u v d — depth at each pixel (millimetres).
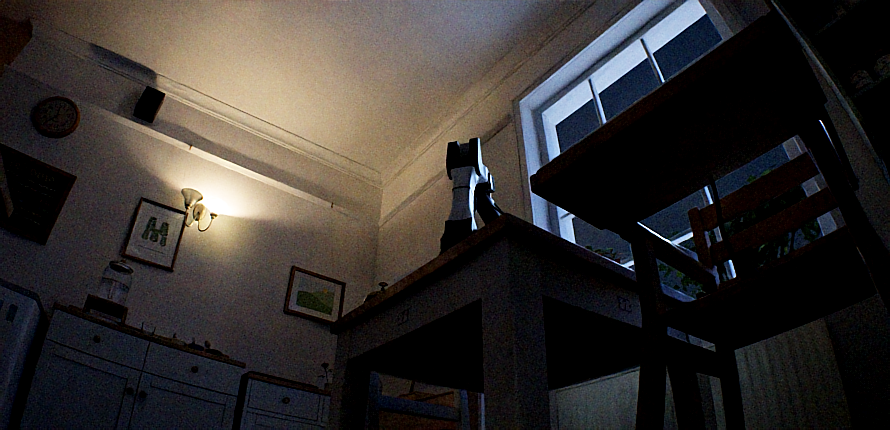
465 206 1145
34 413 1539
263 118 3503
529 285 748
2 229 2095
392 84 3200
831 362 912
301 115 3470
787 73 496
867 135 950
